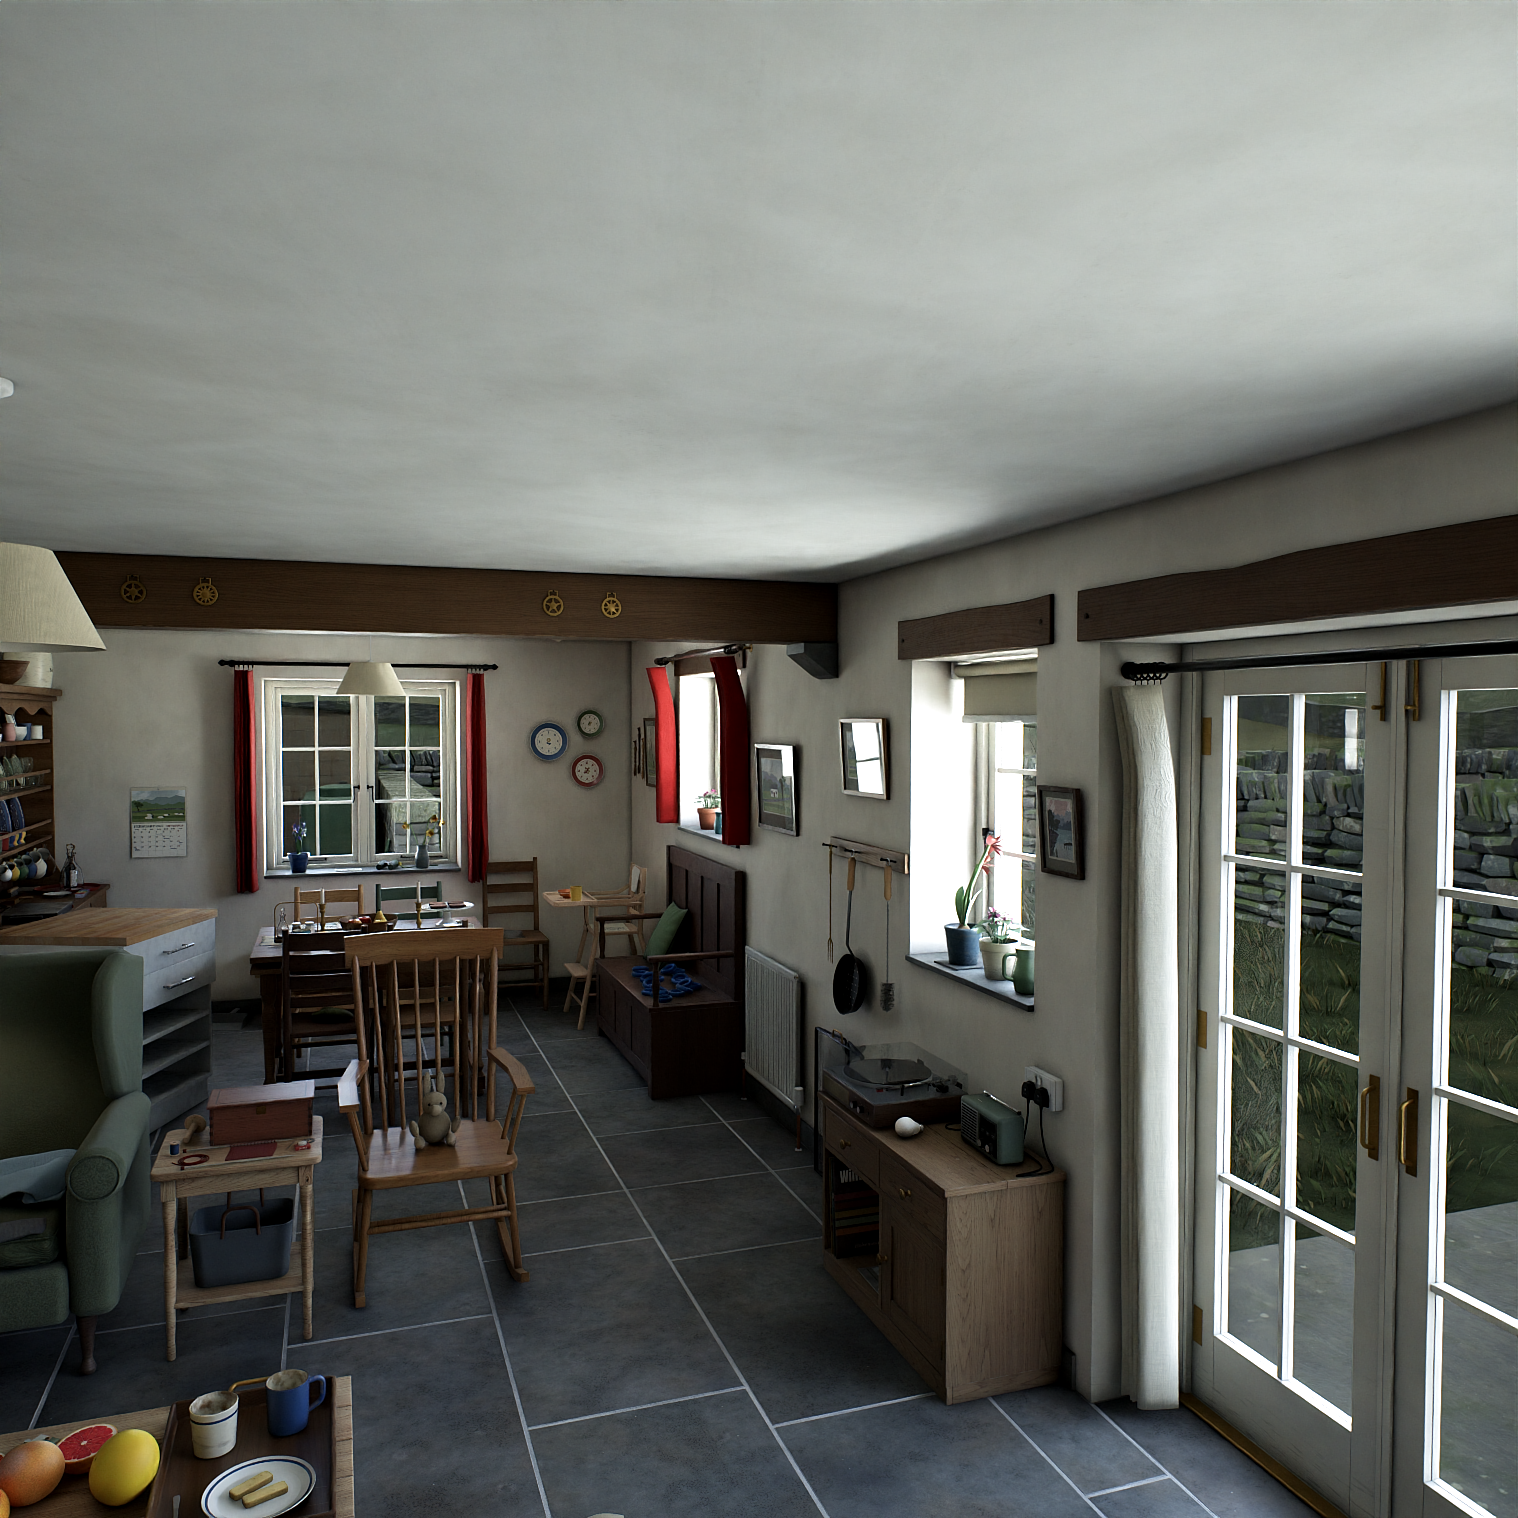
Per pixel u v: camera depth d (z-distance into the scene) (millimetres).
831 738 4908
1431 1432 2587
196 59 993
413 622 4292
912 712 4224
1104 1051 3227
